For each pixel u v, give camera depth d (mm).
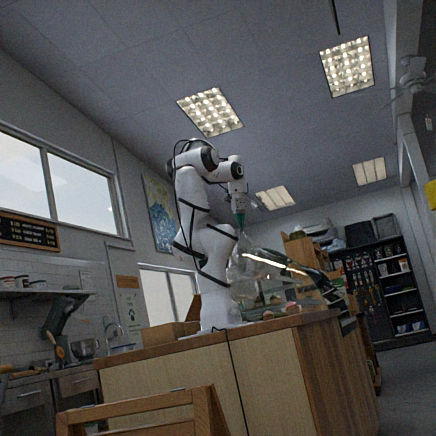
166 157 8512
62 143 6262
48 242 5430
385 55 6912
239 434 1785
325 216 11846
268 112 7752
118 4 5315
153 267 7935
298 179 10283
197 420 1334
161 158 8515
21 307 4627
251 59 6514
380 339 11182
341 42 6507
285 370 1769
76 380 4021
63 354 4458
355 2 5881
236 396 1804
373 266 11402
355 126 8632
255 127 8100
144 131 7650
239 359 1816
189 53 6208
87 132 6947
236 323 1990
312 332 2070
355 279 11285
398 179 11181
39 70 6037
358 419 2747
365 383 3702
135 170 8129
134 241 7421
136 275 7195
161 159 8547
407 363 7863
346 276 11532
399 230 11260
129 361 1927
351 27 6272
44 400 3618
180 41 5988
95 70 6202
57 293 4898
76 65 6064
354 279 11280
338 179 10627
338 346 2765
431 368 6799
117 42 5825
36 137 5797
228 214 11416
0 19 5232
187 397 1365
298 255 6018
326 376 2107
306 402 1738
